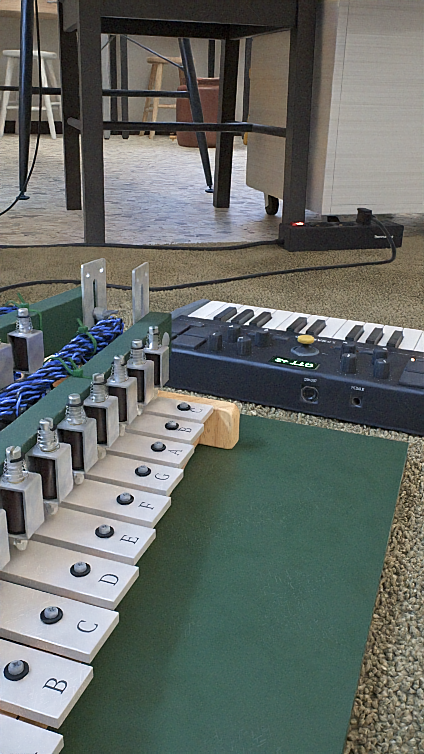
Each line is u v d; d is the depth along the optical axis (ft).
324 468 1.615
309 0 4.077
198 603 1.178
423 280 3.522
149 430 1.521
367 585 1.233
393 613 1.256
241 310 2.543
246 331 2.278
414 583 1.335
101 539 1.149
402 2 4.058
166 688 1.009
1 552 0.979
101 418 1.318
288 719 0.965
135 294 1.699
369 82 4.172
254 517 1.421
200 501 1.471
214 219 5.320
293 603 1.184
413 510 1.565
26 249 3.950
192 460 1.634
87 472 1.348
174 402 1.662
